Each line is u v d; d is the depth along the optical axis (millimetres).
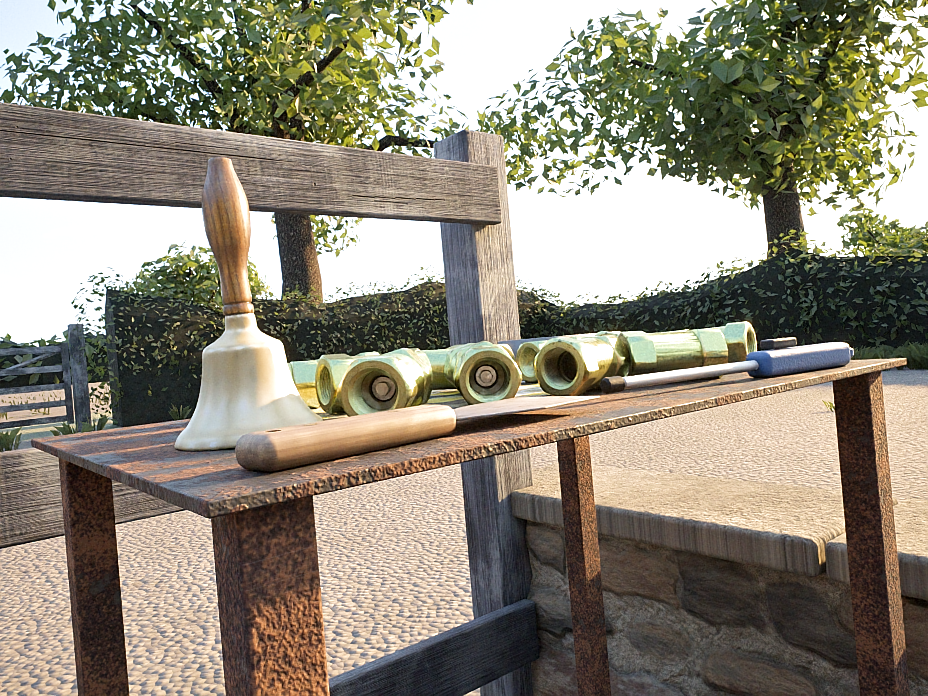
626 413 367
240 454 277
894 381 7308
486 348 447
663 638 977
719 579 896
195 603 2243
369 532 2951
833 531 809
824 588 796
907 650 727
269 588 251
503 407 373
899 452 3664
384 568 2440
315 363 574
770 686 845
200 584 2437
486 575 1170
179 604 2247
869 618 597
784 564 801
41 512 719
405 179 1031
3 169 715
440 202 1070
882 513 588
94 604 516
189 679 1696
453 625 1888
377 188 999
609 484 1150
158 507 790
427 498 3527
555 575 1135
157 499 790
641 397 449
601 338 530
